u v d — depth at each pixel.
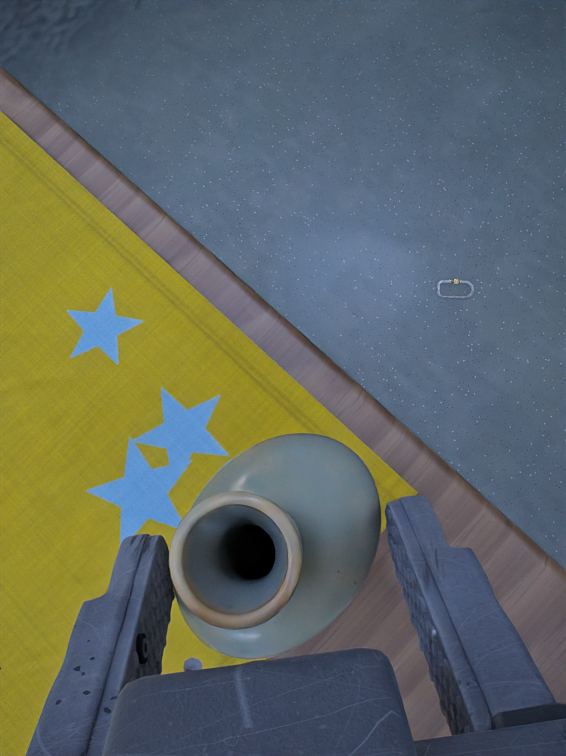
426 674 0.213
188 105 1.159
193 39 1.193
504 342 1.005
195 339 0.247
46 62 1.212
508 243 1.043
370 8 1.175
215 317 0.248
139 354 0.247
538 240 1.039
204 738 0.061
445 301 1.029
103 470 0.238
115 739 0.063
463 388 0.994
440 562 0.134
